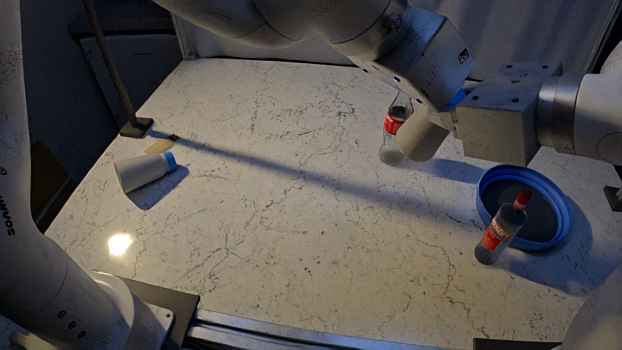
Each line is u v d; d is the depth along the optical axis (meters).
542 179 0.597
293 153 0.682
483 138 0.314
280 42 0.261
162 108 0.797
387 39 0.260
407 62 0.257
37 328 0.245
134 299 0.353
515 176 0.619
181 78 0.891
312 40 0.890
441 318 0.453
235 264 0.515
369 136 0.716
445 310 0.461
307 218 0.574
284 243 0.541
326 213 0.581
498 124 0.292
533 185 0.607
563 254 0.513
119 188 0.622
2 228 0.195
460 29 0.784
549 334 0.425
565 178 0.632
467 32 0.790
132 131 0.720
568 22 0.711
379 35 0.250
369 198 0.602
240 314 0.461
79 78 1.206
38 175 1.022
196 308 0.424
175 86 0.864
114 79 0.637
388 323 0.451
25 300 0.220
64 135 1.174
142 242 0.540
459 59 0.274
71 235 0.546
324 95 0.821
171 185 0.626
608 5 0.651
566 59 0.779
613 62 0.248
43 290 0.233
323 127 0.737
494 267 0.504
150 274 0.501
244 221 0.570
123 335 0.320
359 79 0.871
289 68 0.912
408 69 0.255
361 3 0.224
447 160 0.667
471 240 0.539
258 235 0.551
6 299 0.207
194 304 0.423
